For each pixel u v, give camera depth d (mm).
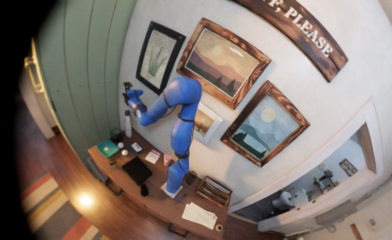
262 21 285
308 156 578
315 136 506
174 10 265
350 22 187
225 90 453
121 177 414
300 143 542
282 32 294
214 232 562
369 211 803
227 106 499
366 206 889
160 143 704
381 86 272
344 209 787
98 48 209
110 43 254
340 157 1878
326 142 512
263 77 410
